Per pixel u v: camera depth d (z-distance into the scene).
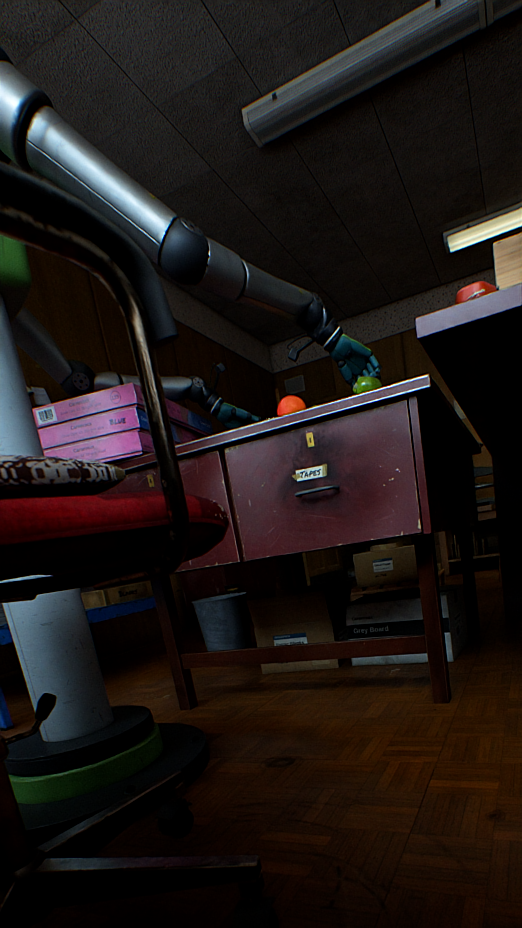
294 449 1.145
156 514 0.509
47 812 0.938
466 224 3.987
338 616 1.955
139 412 1.258
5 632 1.780
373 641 1.365
